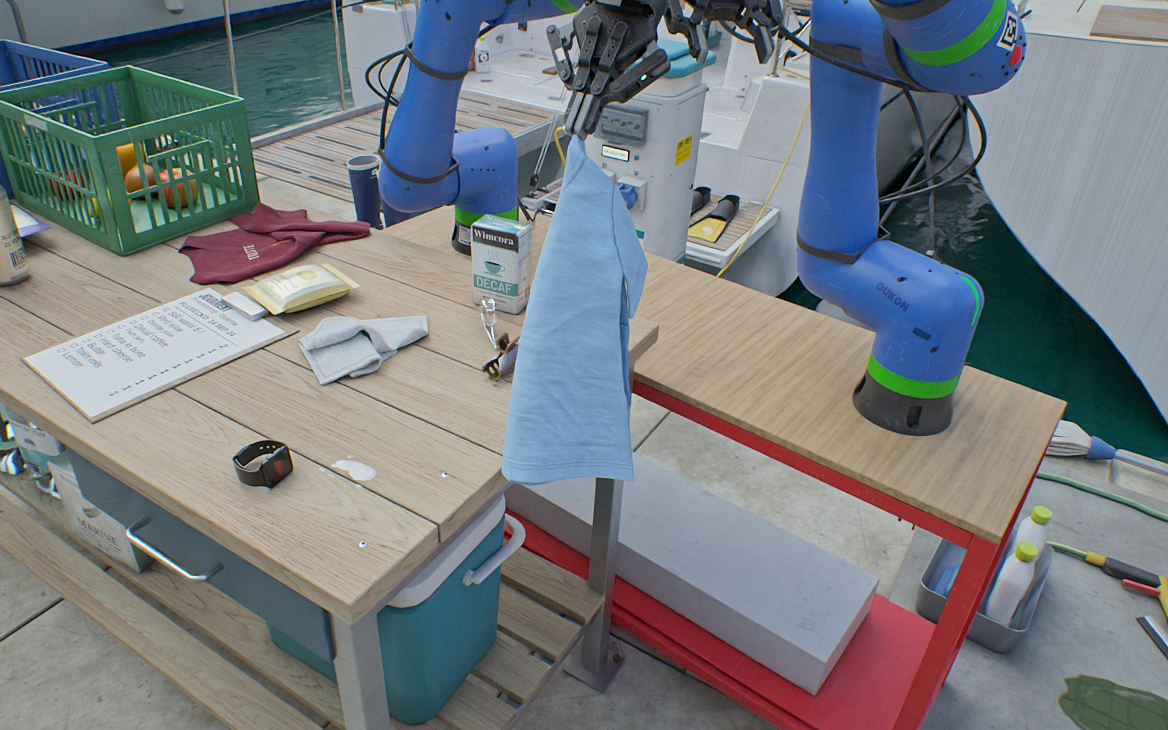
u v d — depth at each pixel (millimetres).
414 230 1891
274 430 1082
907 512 1203
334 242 1569
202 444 1052
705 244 4350
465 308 1376
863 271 1291
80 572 1631
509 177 1731
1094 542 2167
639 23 774
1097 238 3838
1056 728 1695
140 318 1298
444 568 1246
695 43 918
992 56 955
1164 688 1788
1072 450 2447
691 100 2454
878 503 1229
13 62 1959
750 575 1696
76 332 1264
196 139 1723
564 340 870
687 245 4352
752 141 4743
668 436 2491
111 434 1061
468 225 1768
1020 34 970
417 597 1211
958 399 1399
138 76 1750
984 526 1139
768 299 1676
